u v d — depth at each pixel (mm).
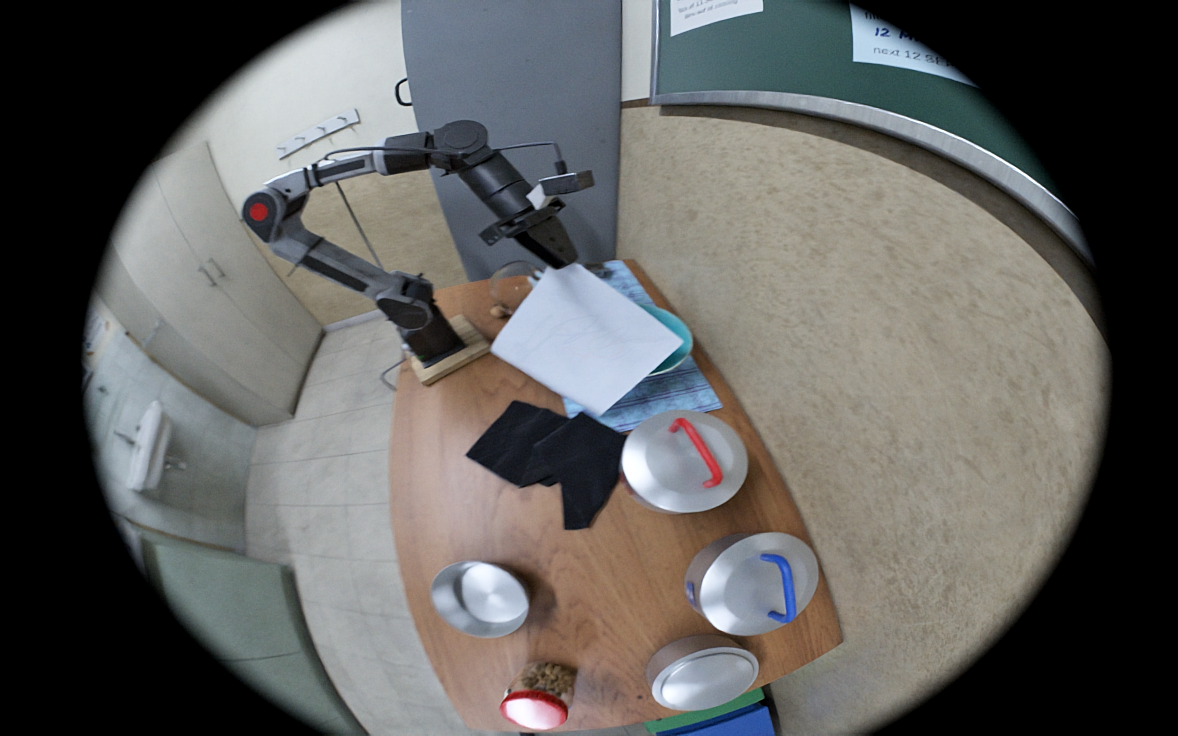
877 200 129
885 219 132
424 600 240
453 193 537
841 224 177
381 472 1036
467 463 376
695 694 123
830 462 264
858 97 64
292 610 438
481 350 492
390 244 1291
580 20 164
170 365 430
